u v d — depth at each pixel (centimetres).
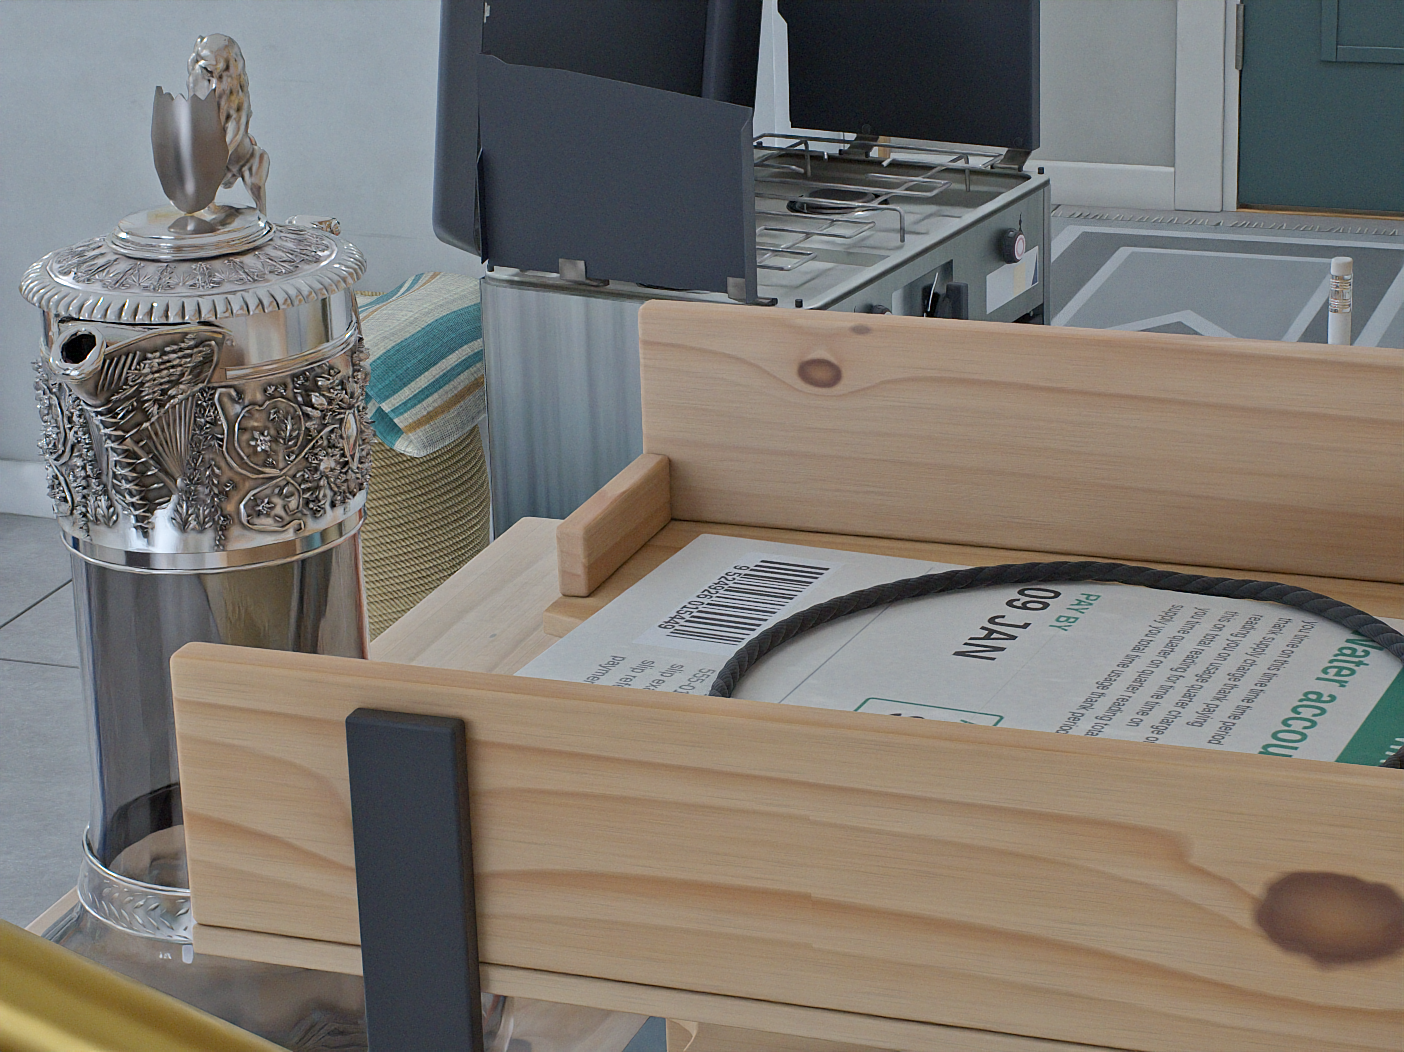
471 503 338.2
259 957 66.8
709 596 82.1
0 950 27.2
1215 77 485.6
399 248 357.6
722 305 86.9
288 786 65.3
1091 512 84.6
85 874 97.4
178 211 93.4
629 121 277.3
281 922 66.3
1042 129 497.8
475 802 64.0
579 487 292.2
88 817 304.6
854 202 300.8
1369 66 479.1
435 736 63.1
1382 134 481.5
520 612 138.1
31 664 340.0
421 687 63.6
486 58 282.1
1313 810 58.4
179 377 89.4
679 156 276.1
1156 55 488.7
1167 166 493.3
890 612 80.7
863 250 298.4
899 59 325.0
